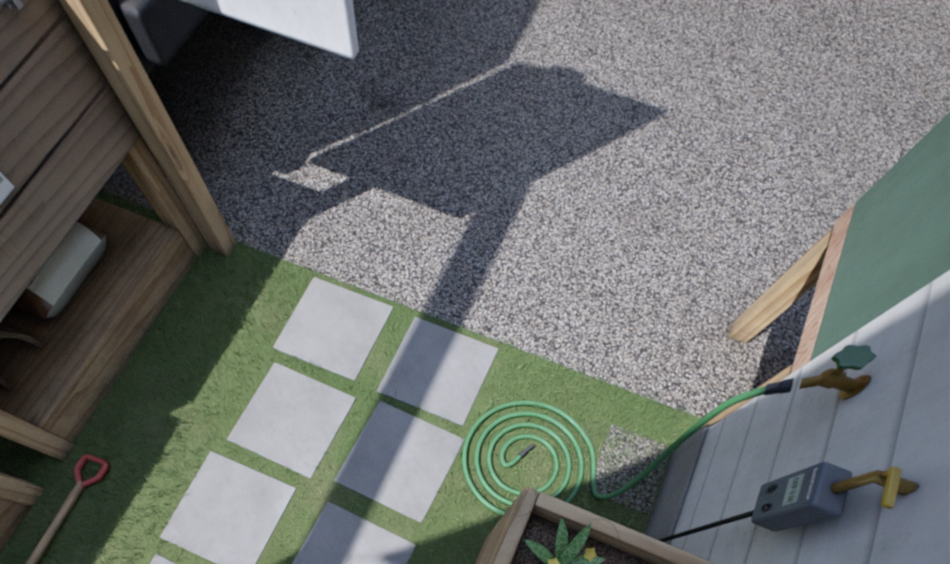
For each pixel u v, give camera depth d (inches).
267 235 59.47
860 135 62.80
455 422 53.16
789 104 64.14
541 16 68.35
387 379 54.49
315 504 51.08
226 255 58.26
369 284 57.67
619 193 60.74
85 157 41.11
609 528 28.10
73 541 50.25
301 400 53.91
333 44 36.96
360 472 51.81
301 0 35.01
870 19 67.86
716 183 61.03
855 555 22.85
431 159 62.22
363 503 51.08
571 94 64.77
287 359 55.30
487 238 59.19
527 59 66.36
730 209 60.05
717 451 42.17
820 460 28.25
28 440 47.43
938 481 20.29
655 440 52.64
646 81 65.26
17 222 38.32
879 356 27.11
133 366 55.19
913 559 19.89
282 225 59.82
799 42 66.86
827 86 64.87
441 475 51.67
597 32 67.53
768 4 68.68
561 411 52.63
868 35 67.11
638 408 53.58
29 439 47.48
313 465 52.03
